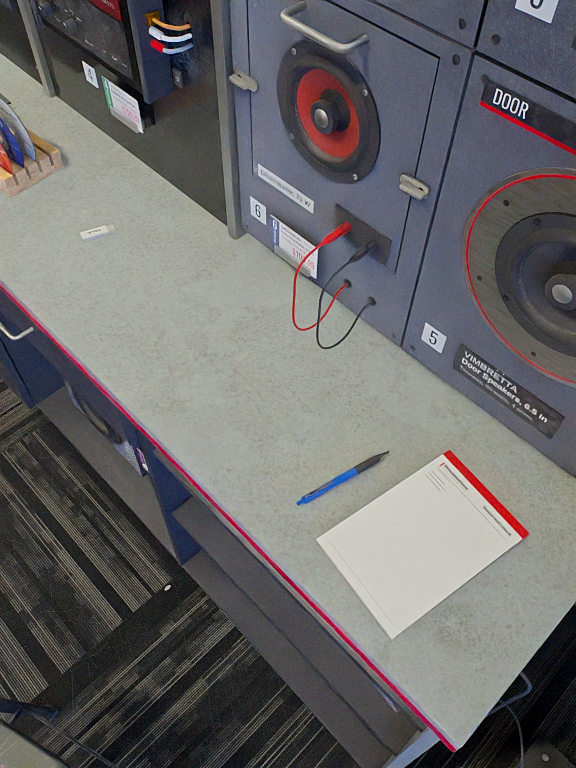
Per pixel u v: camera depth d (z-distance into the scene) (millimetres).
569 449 824
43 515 1793
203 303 1033
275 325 1010
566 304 685
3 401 1997
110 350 978
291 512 838
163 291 1046
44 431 1941
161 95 985
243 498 848
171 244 1105
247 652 1603
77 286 1049
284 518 833
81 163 1220
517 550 815
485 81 619
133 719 1519
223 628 1634
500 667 738
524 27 565
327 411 924
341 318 1020
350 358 977
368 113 745
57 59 1238
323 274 999
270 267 1079
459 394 944
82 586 1687
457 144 684
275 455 884
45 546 1745
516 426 873
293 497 850
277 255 1095
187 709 1532
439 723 706
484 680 731
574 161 601
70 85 1260
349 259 847
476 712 713
